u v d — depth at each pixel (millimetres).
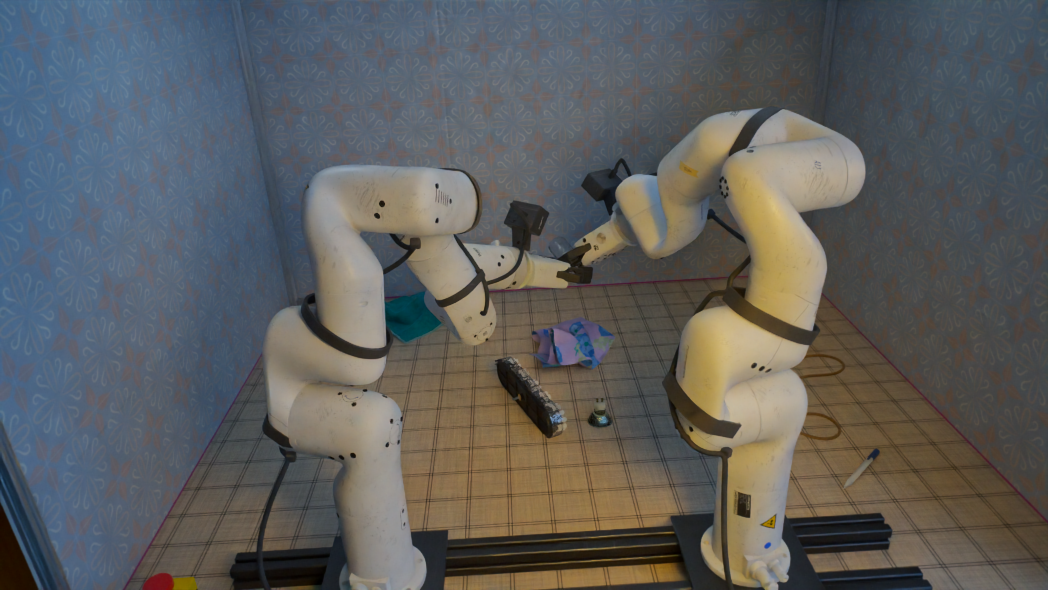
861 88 1673
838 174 828
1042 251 1135
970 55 1280
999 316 1245
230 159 1670
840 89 1777
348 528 976
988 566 1086
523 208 1269
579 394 1567
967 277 1326
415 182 864
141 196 1253
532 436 1438
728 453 901
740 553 1014
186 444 1366
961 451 1331
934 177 1409
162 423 1279
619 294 2015
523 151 1907
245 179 1759
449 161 1912
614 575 1106
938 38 1370
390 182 873
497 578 1113
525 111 1865
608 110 1871
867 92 1647
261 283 1828
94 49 1134
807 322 853
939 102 1379
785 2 1776
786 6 1780
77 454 1029
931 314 1447
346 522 972
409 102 1846
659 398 1538
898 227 1550
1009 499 1212
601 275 2062
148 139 1289
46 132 1002
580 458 1368
